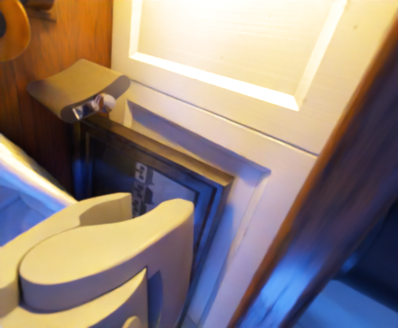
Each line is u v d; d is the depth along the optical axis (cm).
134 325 8.9
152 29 27.6
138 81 30.5
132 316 9.0
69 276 8.0
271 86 19.8
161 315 12.2
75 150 34.0
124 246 10.0
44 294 7.7
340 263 5.2
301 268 5.7
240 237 25.4
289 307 6.2
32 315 7.7
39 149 31.1
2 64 24.1
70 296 7.9
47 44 26.5
